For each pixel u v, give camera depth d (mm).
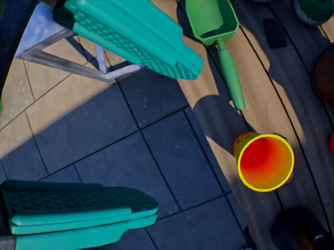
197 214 1199
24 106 1495
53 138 1422
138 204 90
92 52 1356
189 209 1210
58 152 1412
